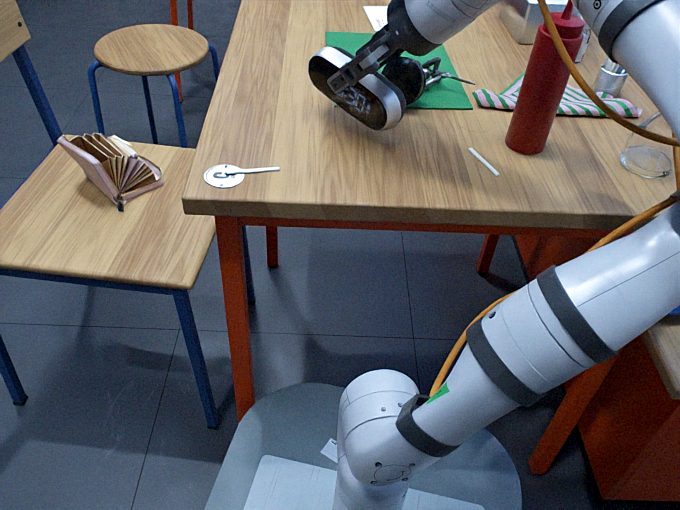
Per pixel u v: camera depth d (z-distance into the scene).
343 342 1.472
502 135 0.830
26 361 1.365
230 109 0.831
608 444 1.115
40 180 1.131
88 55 2.538
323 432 0.953
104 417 1.273
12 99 2.224
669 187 0.762
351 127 0.818
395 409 0.603
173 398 1.320
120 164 1.058
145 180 1.118
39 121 2.125
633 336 0.499
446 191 0.721
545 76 0.719
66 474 1.175
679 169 0.538
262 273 1.632
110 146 1.085
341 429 0.687
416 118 0.849
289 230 1.775
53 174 1.148
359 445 0.590
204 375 1.142
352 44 1.016
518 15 1.073
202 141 0.765
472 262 1.726
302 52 0.987
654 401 0.971
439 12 0.622
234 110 0.830
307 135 0.794
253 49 0.982
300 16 1.103
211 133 0.781
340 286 1.615
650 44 0.460
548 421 1.343
